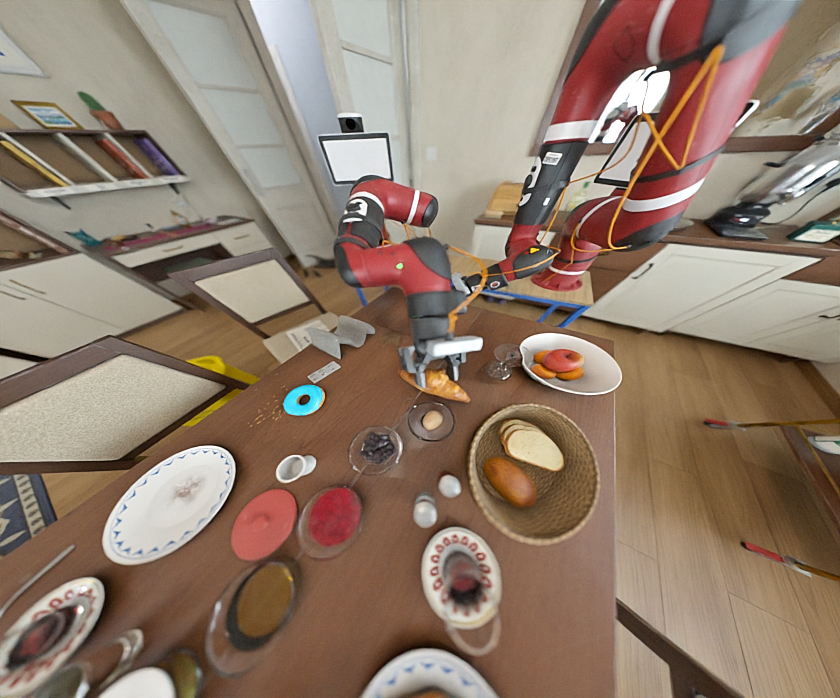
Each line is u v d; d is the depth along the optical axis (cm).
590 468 32.3
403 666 23.0
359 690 22.9
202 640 25.6
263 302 92.3
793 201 95.6
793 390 115.7
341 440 42.5
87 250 152.3
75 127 122.7
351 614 26.6
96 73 124.7
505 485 32.7
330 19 79.8
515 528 27.9
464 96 113.7
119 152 133.3
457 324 68.0
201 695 23.0
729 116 28.0
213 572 29.8
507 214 130.2
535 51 92.7
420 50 107.0
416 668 23.0
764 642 59.6
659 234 45.8
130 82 134.3
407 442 41.7
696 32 22.9
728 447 96.3
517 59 96.5
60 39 113.1
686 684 29.8
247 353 153.2
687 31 23.1
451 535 30.7
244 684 23.4
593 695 22.2
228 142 152.0
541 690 22.5
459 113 120.1
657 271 110.7
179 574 29.8
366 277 32.5
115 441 51.7
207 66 128.7
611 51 28.4
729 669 56.9
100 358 45.2
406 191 49.9
